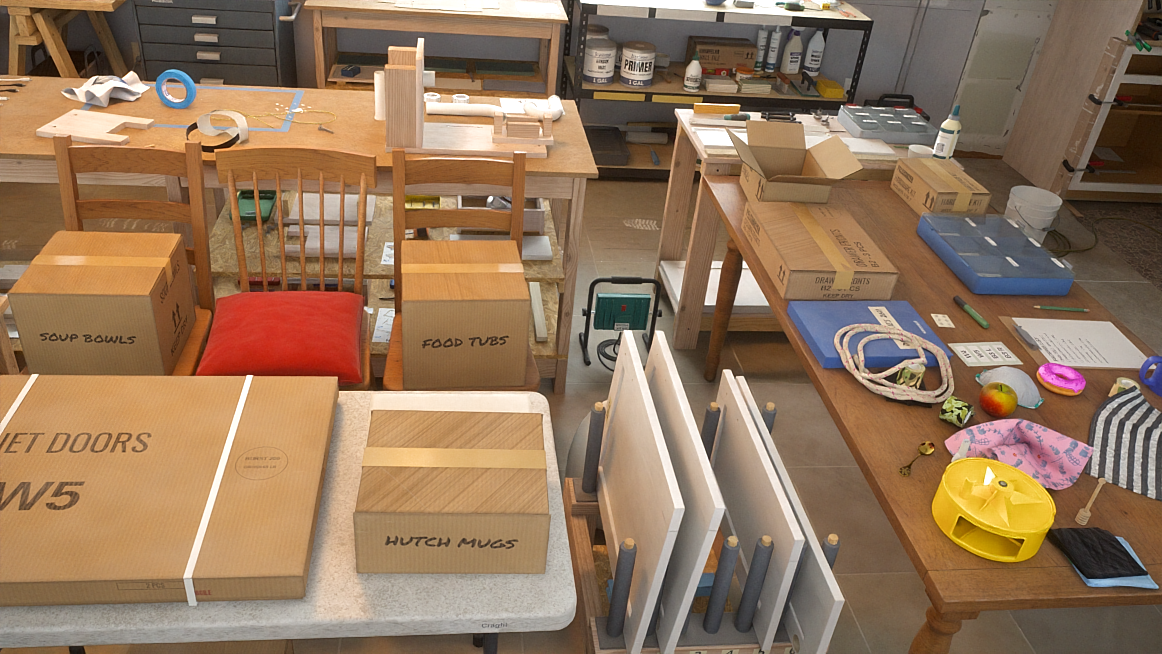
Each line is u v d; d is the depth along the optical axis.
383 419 1.656
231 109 2.941
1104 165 5.271
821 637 1.728
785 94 4.723
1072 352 2.285
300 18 4.735
